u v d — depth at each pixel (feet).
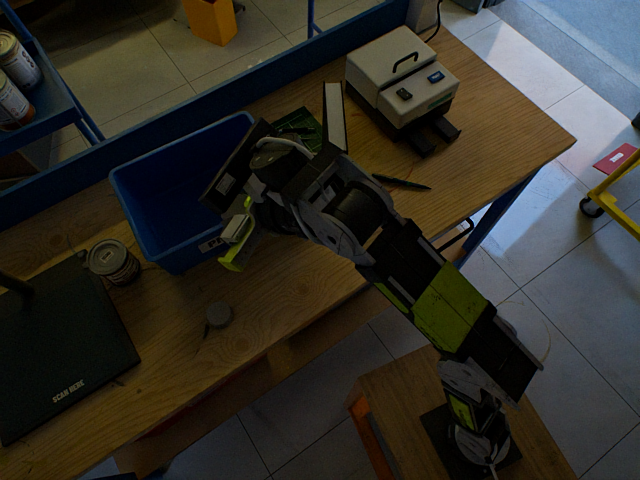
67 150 6.810
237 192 1.571
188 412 4.396
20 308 2.739
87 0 8.316
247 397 4.505
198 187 3.121
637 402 5.082
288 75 3.464
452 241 3.203
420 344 5.419
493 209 4.265
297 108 3.434
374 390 2.852
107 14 8.135
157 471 4.759
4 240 2.990
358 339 5.462
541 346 5.378
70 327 2.675
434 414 2.737
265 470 4.863
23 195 2.882
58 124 3.662
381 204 1.432
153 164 2.862
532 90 7.133
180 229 2.980
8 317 2.710
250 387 4.547
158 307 2.764
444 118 3.270
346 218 1.353
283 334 2.674
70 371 2.562
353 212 1.362
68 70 7.543
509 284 5.727
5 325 2.689
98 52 7.715
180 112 3.113
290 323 2.702
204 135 2.895
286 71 3.416
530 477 2.622
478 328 1.478
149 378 2.579
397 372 2.897
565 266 5.818
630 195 6.258
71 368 2.570
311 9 5.259
